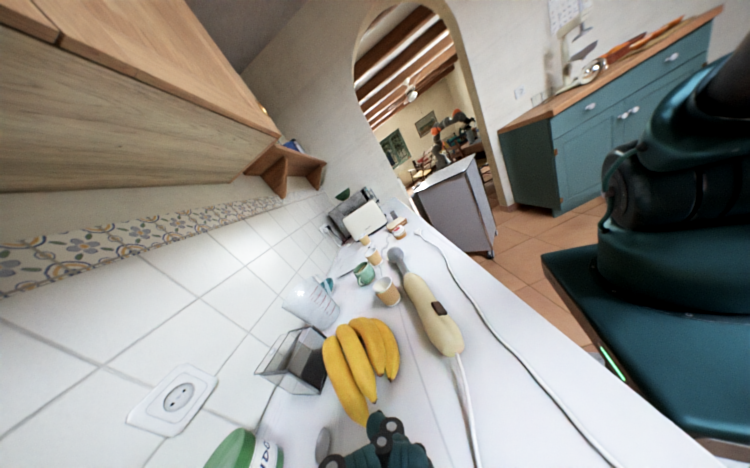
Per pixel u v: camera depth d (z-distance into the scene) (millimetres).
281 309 543
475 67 1288
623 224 225
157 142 315
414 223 779
